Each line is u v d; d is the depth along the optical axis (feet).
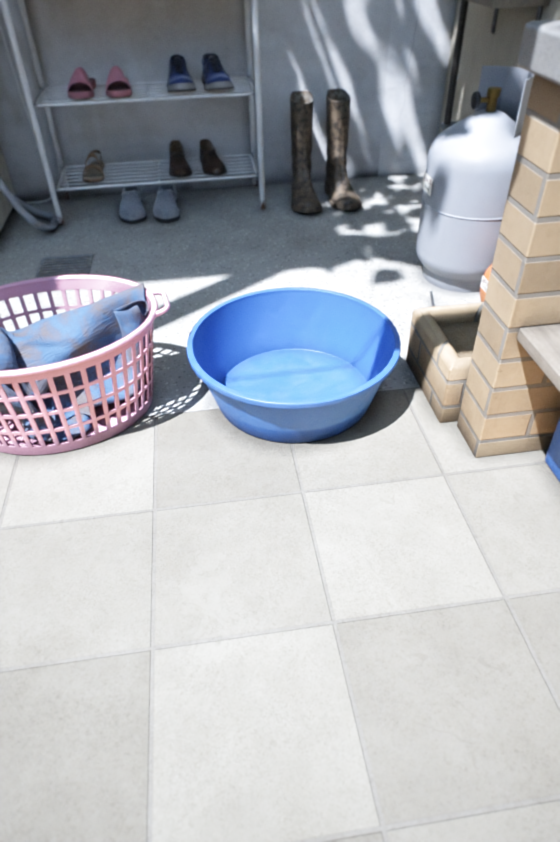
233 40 7.468
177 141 7.949
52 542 3.807
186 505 4.020
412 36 7.723
